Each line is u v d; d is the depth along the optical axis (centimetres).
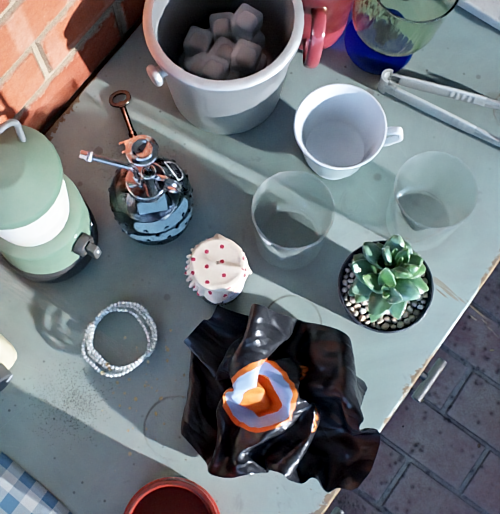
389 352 90.5
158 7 87.1
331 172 90.6
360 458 86.0
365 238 93.7
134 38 99.9
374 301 83.2
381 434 173.2
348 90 90.0
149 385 89.8
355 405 83.3
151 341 91.0
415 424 173.7
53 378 90.0
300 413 84.9
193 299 92.1
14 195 74.3
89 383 89.9
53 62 90.2
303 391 86.8
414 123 97.1
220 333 89.7
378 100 97.8
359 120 92.8
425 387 104.0
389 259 82.4
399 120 97.2
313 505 86.7
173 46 95.0
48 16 83.9
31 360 90.5
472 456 172.0
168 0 88.7
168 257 93.3
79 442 88.4
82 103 97.9
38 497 86.9
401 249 83.2
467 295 92.0
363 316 85.8
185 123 97.2
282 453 84.5
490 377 176.0
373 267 84.0
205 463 87.8
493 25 99.4
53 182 75.6
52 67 90.7
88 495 87.0
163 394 89.5
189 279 87.0
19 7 78.9
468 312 179.4
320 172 92.0
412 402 174.8
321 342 88.6
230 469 84.2
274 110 97.6
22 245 83.5
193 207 94.7
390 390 89.5
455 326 178.7
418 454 172.2
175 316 91.6
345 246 93.5
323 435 88.1
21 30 81.5
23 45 83.3
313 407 85.1
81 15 89.3
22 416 89.1
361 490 170.7
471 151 96.2
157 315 91.7
